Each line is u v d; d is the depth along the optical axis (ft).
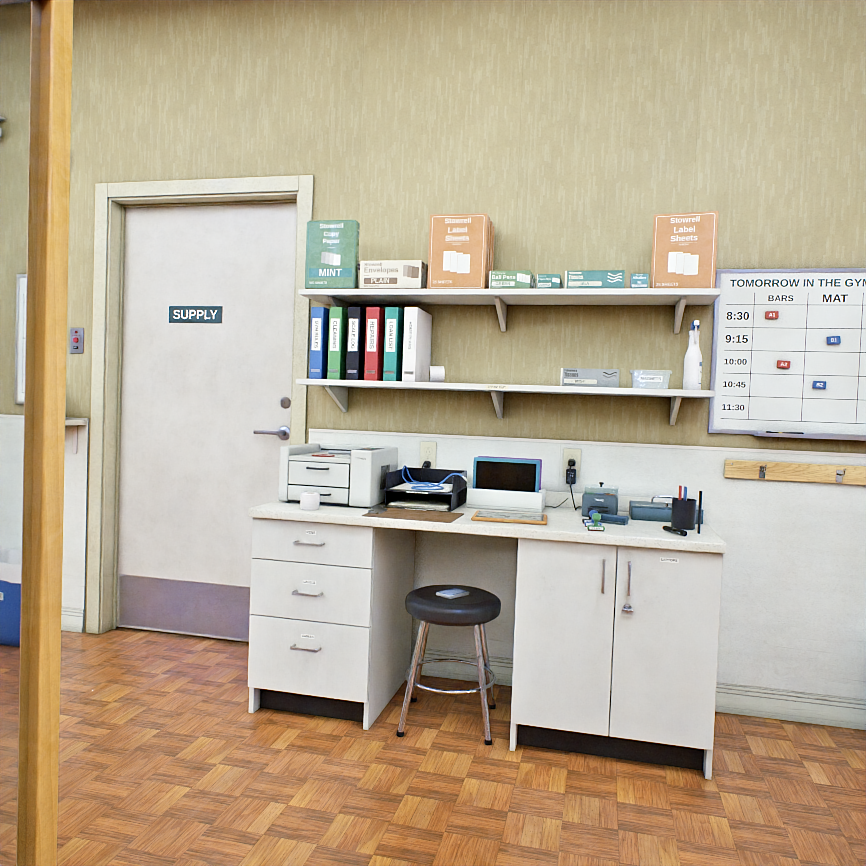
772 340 9.171
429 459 10.231
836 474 8.995
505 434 10.021
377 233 10.371
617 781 7.531
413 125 10.211
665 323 9.499
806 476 9.083
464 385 9.236
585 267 9.716
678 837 6.571
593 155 9.656
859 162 8.929
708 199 9.340
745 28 9.188
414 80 10.191
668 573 7.626
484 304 10.025
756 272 9.182
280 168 10.689
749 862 6.240
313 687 8.586
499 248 9.975
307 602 8.577
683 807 7.078
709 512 9.408
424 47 10.146
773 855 6.352
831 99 8.983
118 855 6.020
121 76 11.259
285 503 9.140
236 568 11.364
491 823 6.684
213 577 11.460
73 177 11.502
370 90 10.342
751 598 9.317
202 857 6.034
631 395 9.360
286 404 11.074
